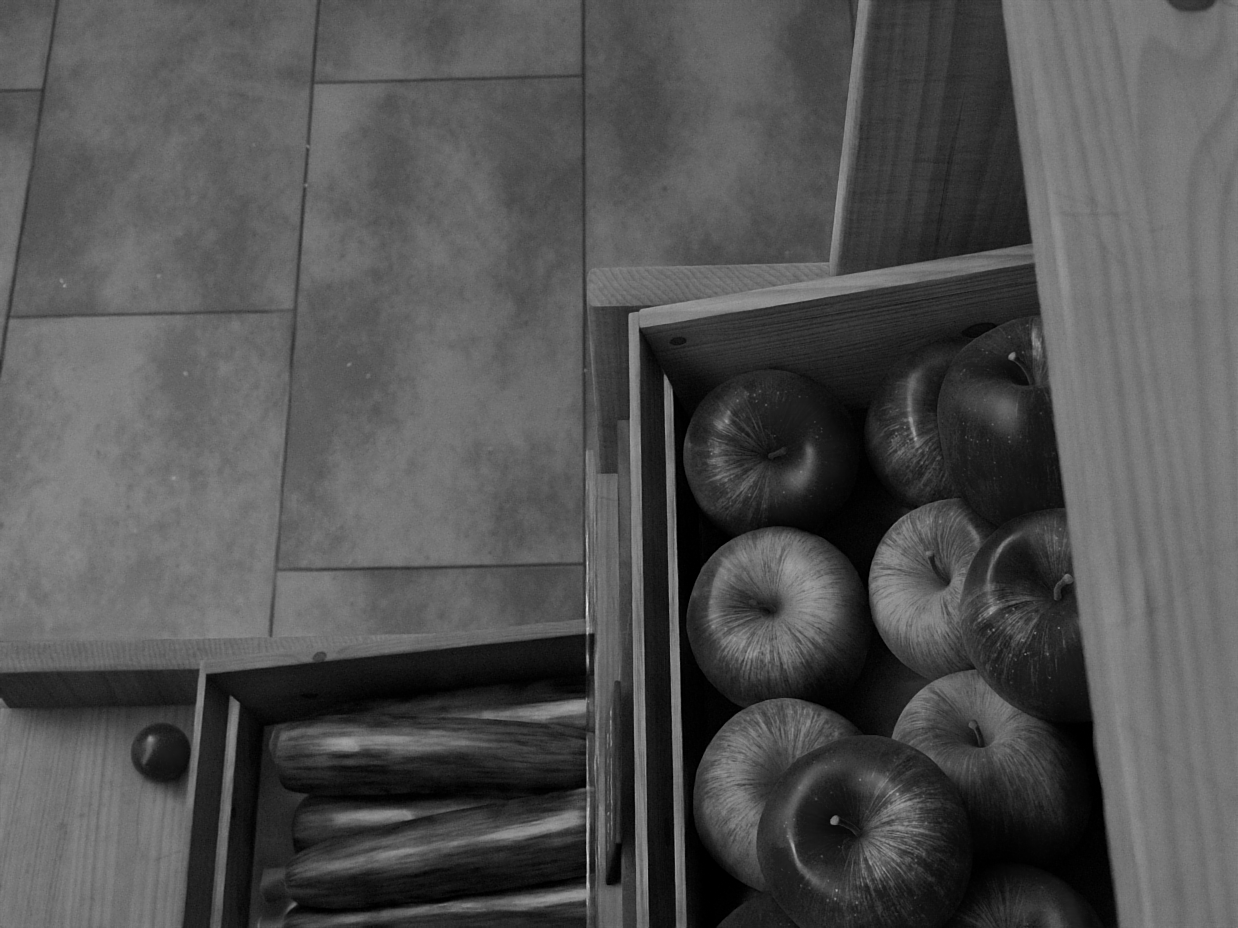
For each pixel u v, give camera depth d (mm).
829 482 818
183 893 1097
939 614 762
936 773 691
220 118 2201
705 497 828
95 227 2138
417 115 2195
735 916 739
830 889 672
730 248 2102
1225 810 341
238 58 2240
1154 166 404
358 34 2251
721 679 799
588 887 1075
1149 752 346
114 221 2141
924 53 708
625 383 911
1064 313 389
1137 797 343
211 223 2136
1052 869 759
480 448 1999
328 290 2092
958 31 698
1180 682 352
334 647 1143
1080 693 693
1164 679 352
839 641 787
